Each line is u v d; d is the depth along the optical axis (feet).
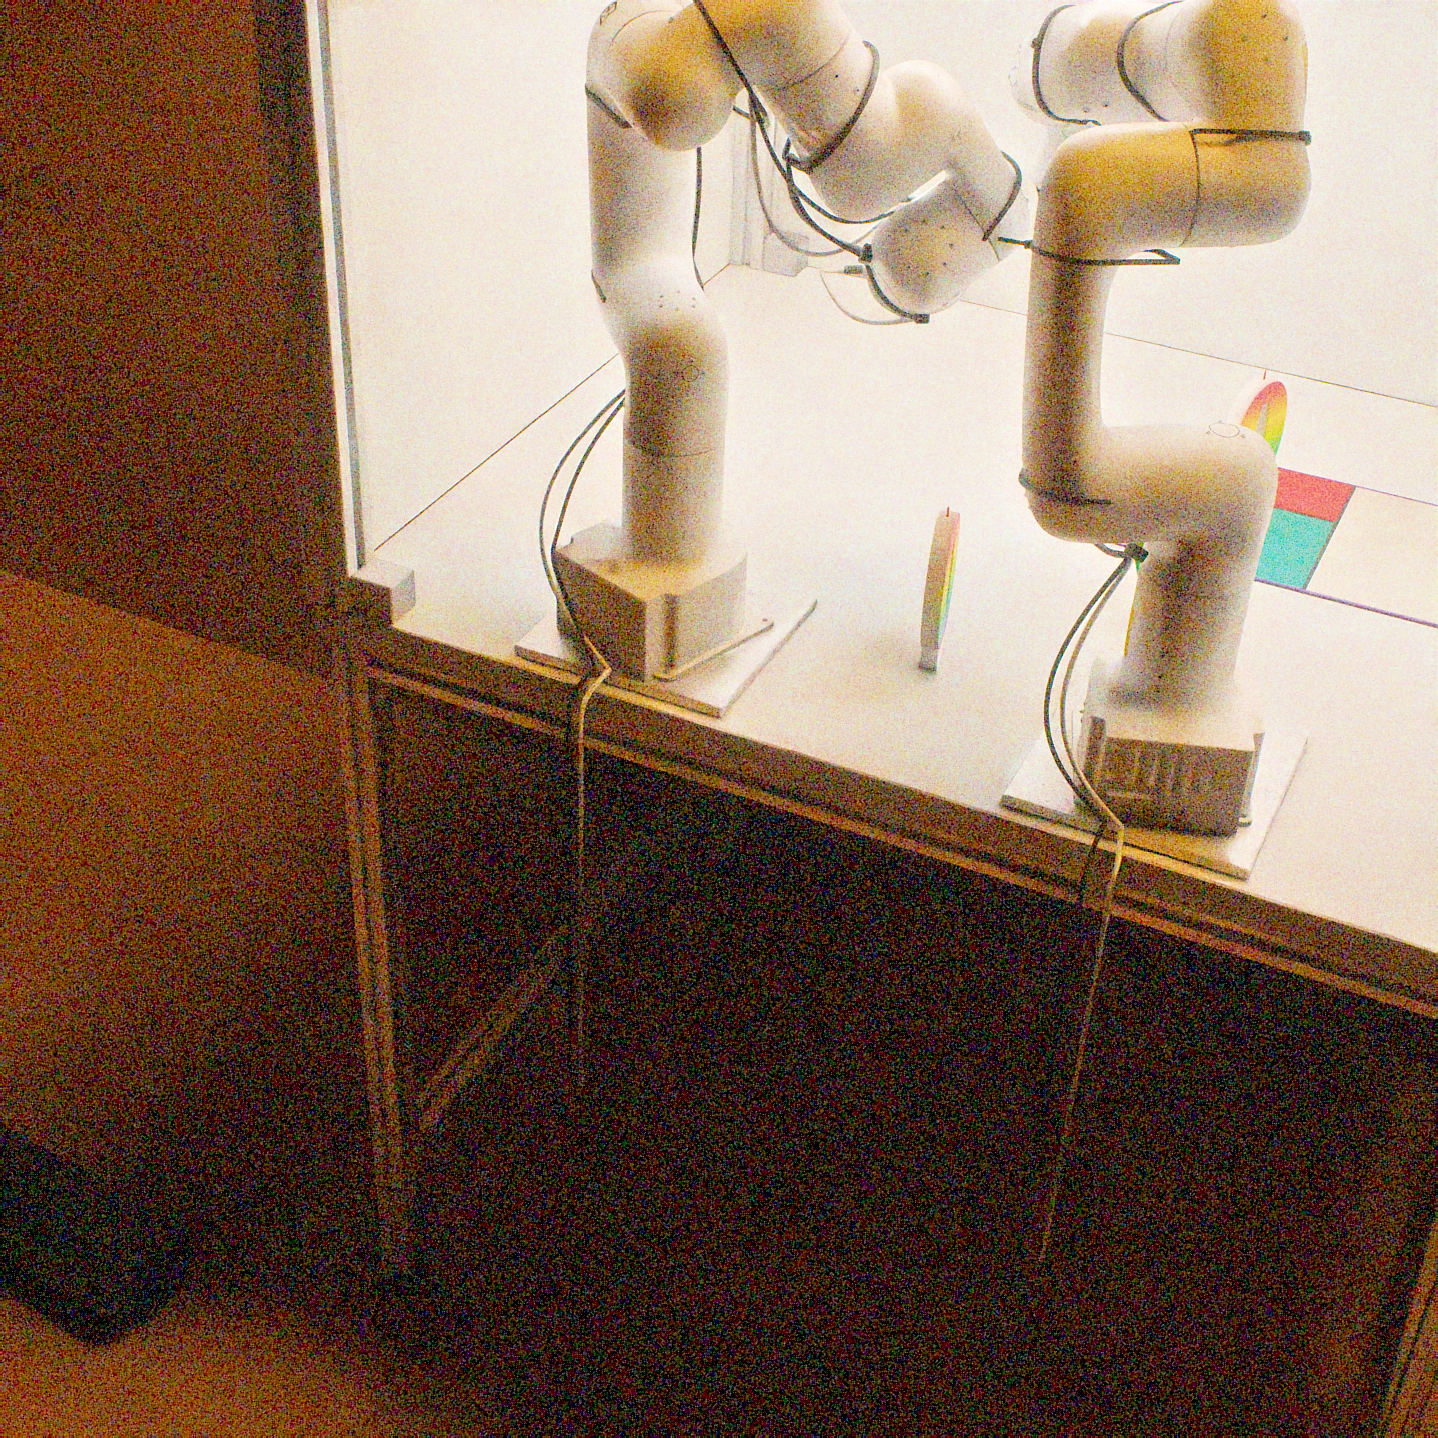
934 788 5.194
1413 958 4.800
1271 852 5.034
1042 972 8.921
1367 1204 7.927
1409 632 5.857
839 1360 7.263
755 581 5.894
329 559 5.714
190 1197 7.755
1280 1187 7.981
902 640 5.733
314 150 5.000
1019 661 5.669
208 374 9.813
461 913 9.100
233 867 9.298
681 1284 7.507
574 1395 7.109
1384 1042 8.646
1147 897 5.085
